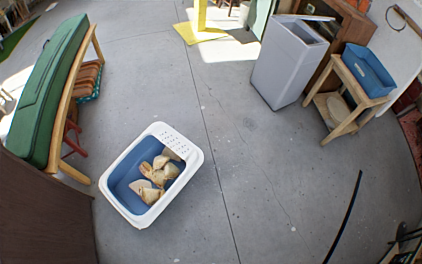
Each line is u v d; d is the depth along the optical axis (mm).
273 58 1169
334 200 1043
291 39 946
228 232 949
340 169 1173
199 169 1149
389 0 569
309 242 894
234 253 879
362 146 1292
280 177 1141
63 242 506
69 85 894
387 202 976
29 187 421
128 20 2103
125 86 1469
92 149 1156
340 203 1027
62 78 855
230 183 1111
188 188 1081
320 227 944
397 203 948
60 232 519
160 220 963
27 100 632
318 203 1038
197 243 906
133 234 897
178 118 1334
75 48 1016
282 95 1244
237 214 1009
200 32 1921
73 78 938
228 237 932
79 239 644
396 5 517
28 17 2950
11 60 1801
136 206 990
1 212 222
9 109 1262
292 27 1190
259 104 1445
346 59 916
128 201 1000
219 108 1400
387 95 867
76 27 1011
